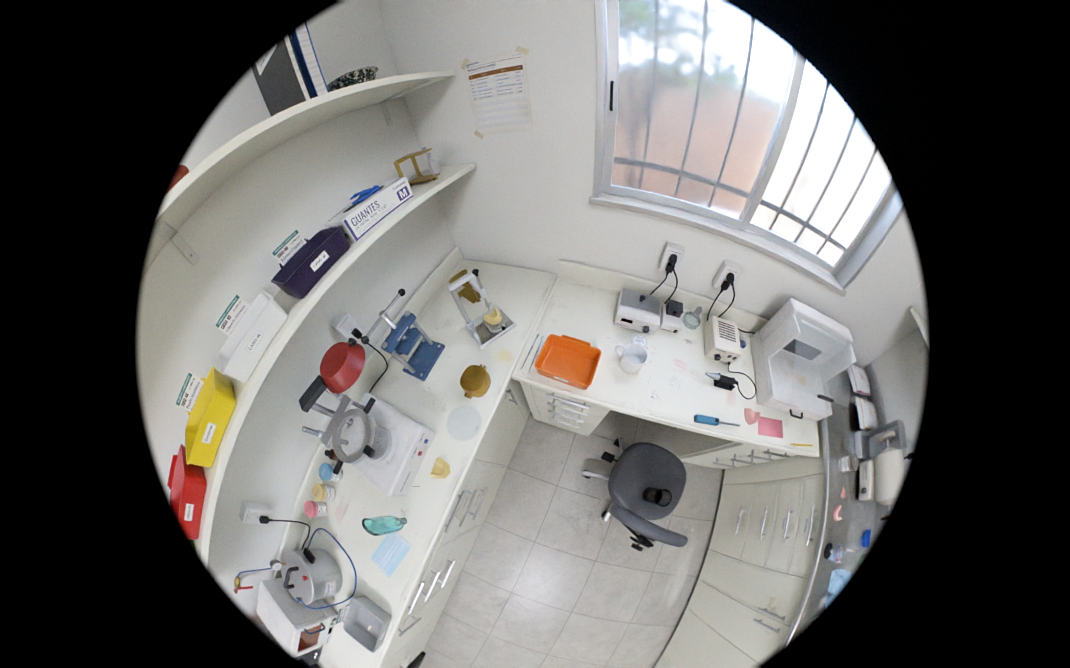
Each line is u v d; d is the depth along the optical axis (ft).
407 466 1.890
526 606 2.832
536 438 4.835
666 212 2.046
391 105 1.551
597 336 2.826
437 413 2.467
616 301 3.104
